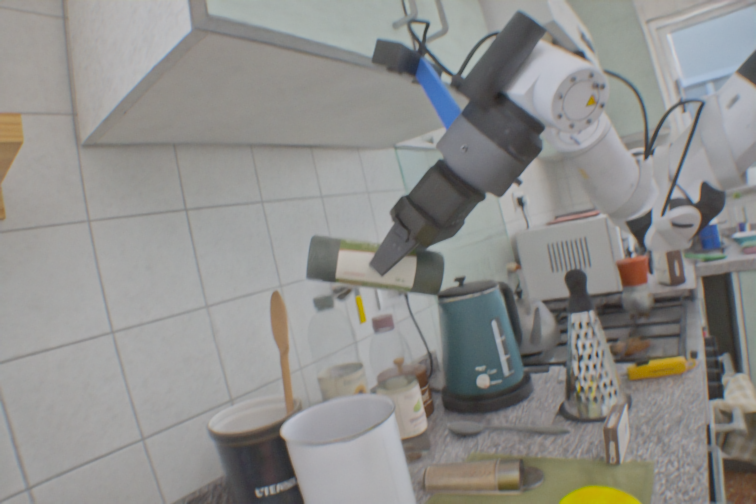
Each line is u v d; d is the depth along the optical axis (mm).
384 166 1075
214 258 682
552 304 1481
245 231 736
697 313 1057
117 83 439
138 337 567
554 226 1457
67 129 528
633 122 1745
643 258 1117
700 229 506
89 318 520
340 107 663
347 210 945
